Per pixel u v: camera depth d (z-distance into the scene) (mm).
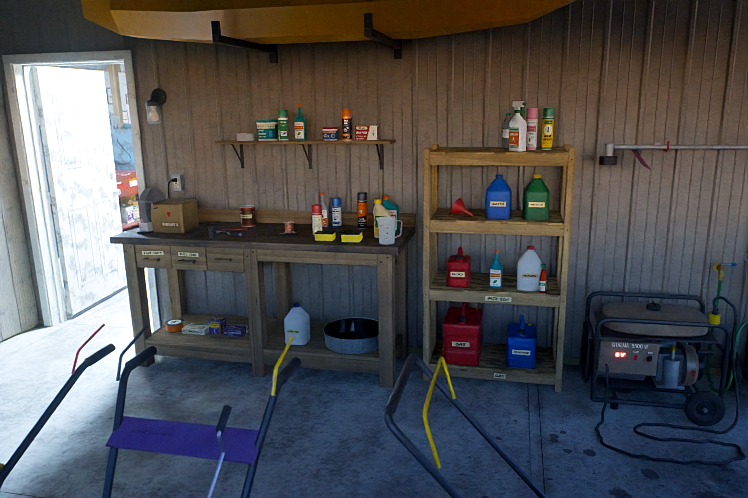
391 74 3912
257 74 4107
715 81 3518
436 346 4132
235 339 4098
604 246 3875
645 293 3729
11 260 4695
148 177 4474
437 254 4077
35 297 4962
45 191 4835
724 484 2802
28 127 4642
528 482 1878
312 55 3984
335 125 4073
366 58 3920
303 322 3947
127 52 4247
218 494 2788
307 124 4113
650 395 3655
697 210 3703
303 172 4201
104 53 4287
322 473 2934
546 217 3539
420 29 3220
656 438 3169
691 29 3470
